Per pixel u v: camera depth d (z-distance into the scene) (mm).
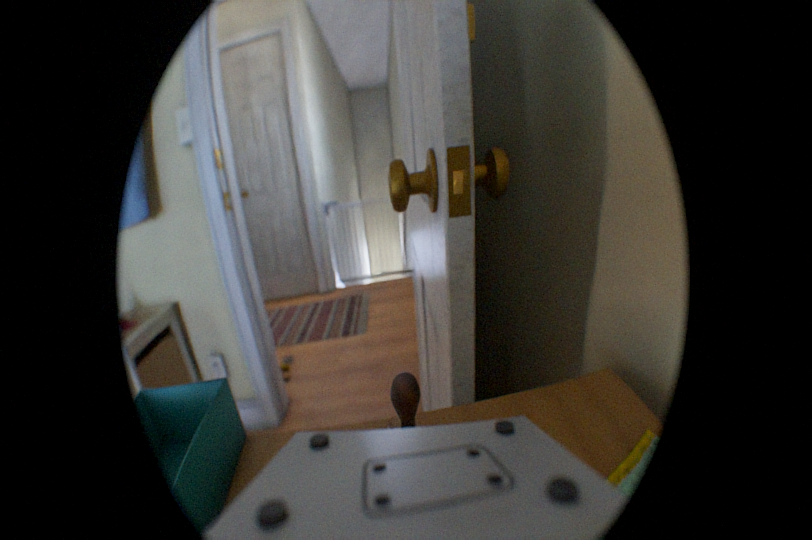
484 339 812
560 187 378
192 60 811
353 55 3930
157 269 1029
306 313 2344
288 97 2208
